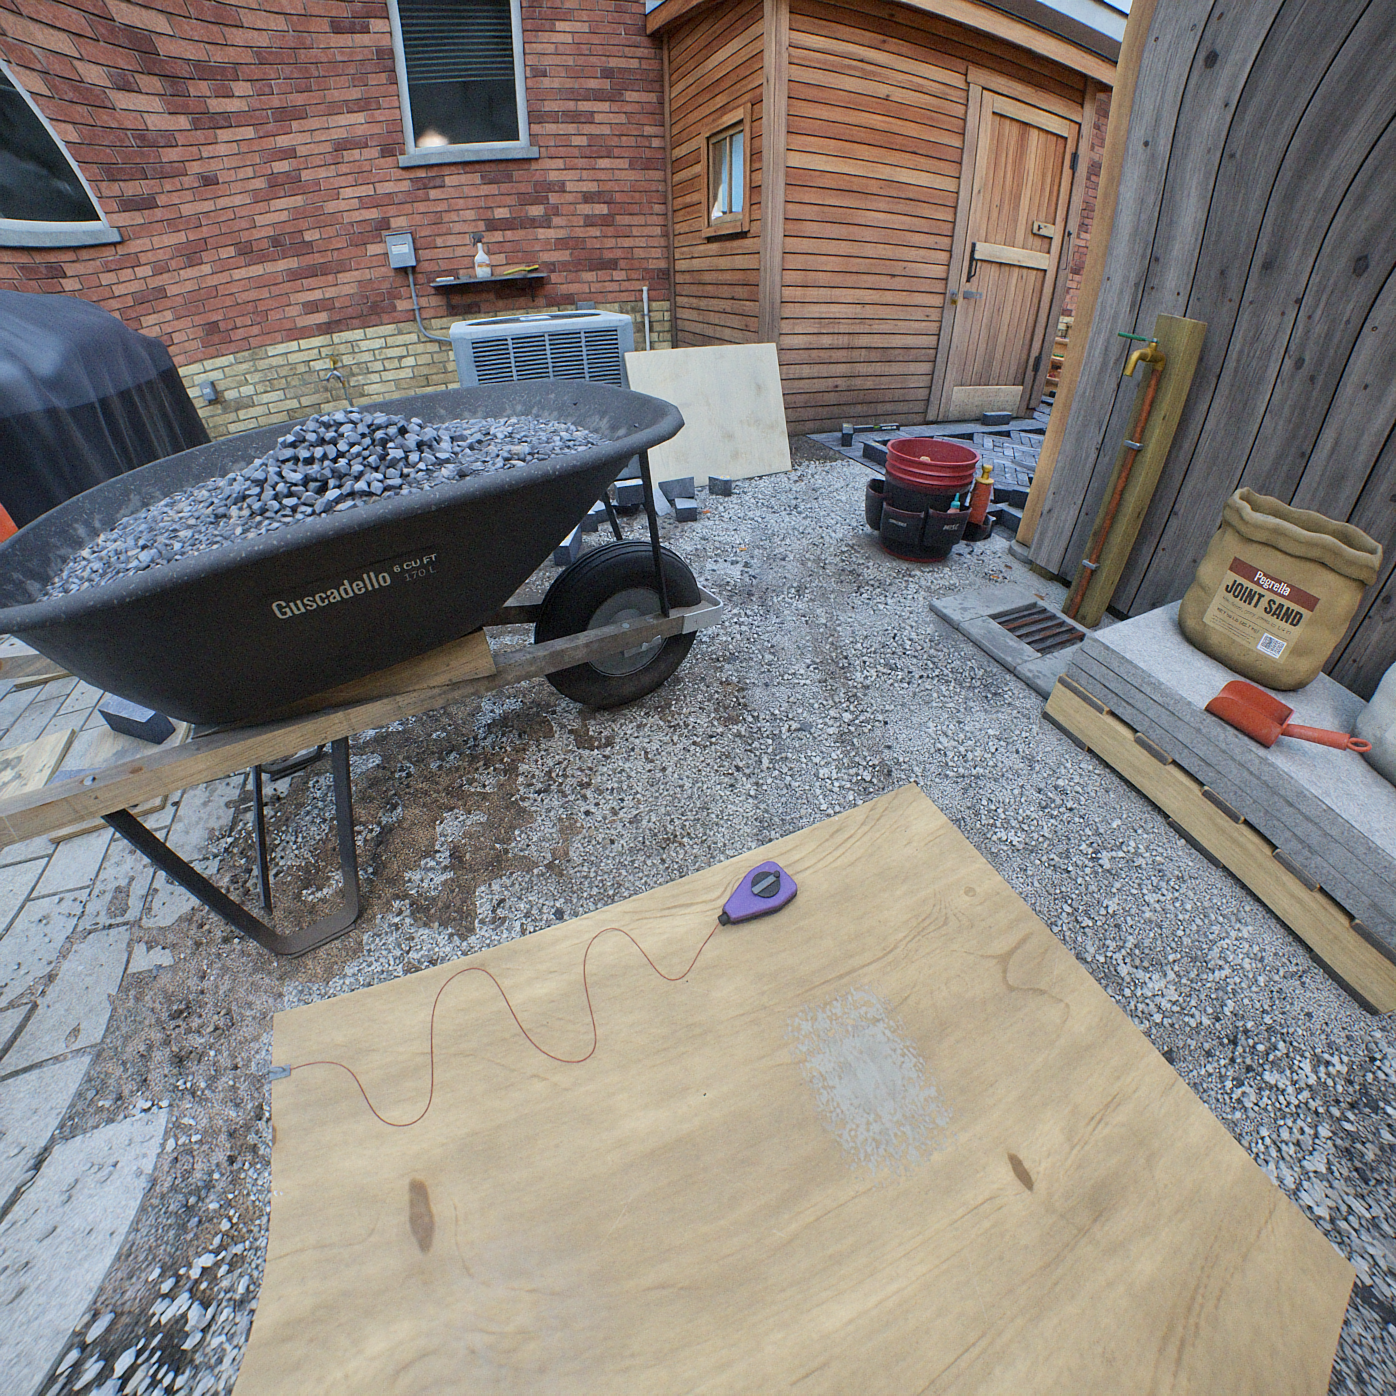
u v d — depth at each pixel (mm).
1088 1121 596
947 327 3191
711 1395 395
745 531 2112
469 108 3504
